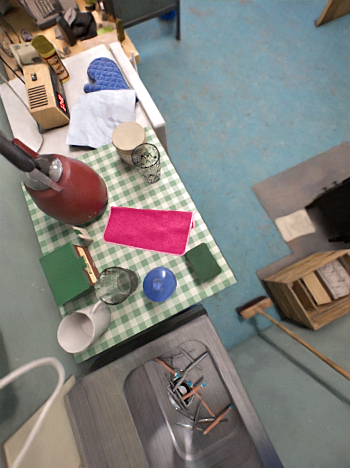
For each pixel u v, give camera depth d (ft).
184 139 4.942
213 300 3.976
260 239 4.238
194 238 1.444
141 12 4.831
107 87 1.801
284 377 2.453
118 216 1.503
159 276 1.151
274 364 2.759
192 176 4.679
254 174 4.621
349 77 5.187
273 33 5.690
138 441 1.127
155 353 1.233
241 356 3.320
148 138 1.675
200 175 4.676
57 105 1.653
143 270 1.404
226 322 3.865
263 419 2.055
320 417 1.809
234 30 5.788
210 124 5.018
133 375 1.378
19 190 1.580
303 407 1.974
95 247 1.461
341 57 5.363
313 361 2.477
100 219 1.514
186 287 1.362
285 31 5.688
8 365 0.890
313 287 3.401
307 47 5.504
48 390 1.018
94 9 2.590
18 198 1.520
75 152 1.750
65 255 1.207
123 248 1.450
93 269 1.343
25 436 0.809
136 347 1.290
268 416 2.060
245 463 1.255
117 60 2.029
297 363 2.573
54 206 1.179
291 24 5.746
